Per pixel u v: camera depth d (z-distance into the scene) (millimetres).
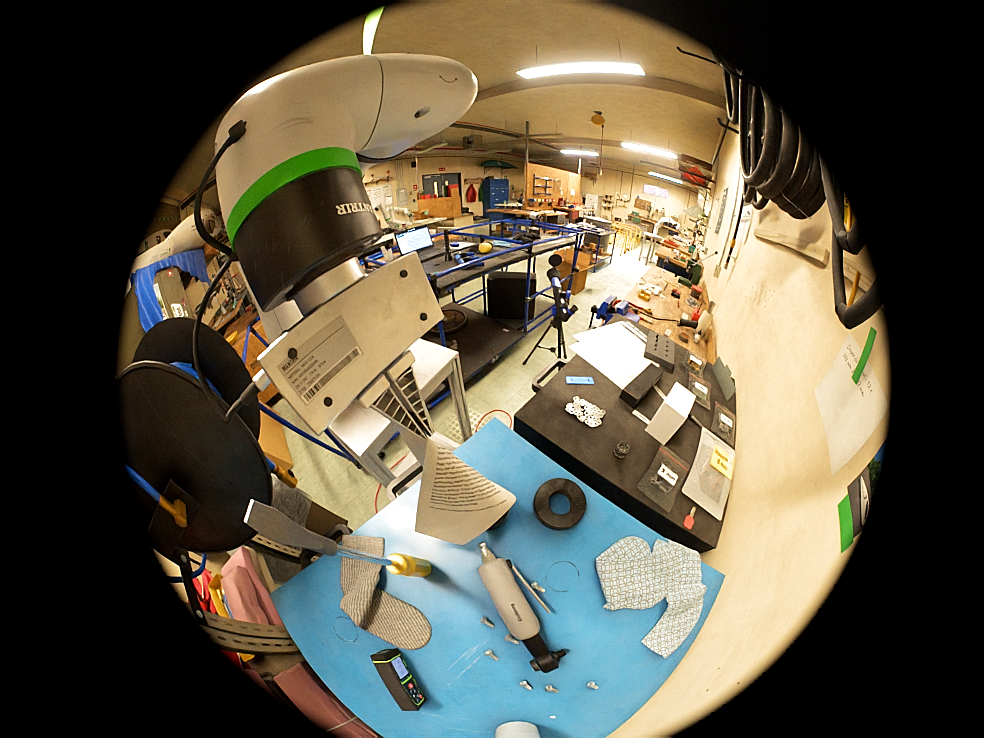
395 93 66
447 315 2361
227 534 128
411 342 173
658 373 556
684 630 148
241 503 160
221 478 130
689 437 449
